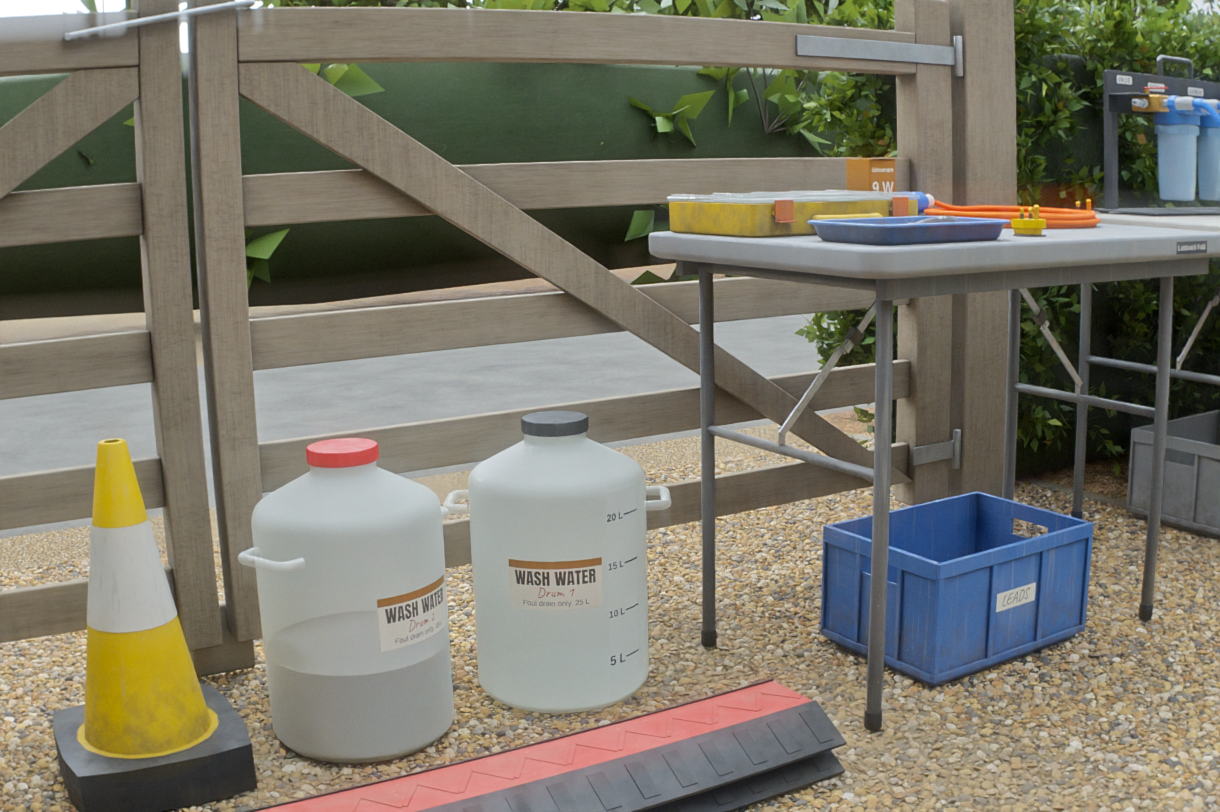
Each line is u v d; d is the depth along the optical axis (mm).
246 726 1858
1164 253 2056
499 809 1595
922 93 2757
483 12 2223
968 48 2789
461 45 2213
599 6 8445
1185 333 3625
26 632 2009
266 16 2034
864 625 2243
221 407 2103
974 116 2826
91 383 2010
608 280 2438
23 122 1871
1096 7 3282
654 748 1731
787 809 1735
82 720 1863
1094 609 2437
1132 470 3035
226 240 2064
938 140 2799
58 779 1825
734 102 8657
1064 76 3235
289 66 2072
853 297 2770
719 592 2661
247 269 7223
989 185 2879
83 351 1996
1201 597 2466
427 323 2291
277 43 2051
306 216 2150
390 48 2150
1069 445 3462
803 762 1818
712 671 2233
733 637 2393
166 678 1777
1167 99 2742
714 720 1814
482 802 1598
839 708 2057
